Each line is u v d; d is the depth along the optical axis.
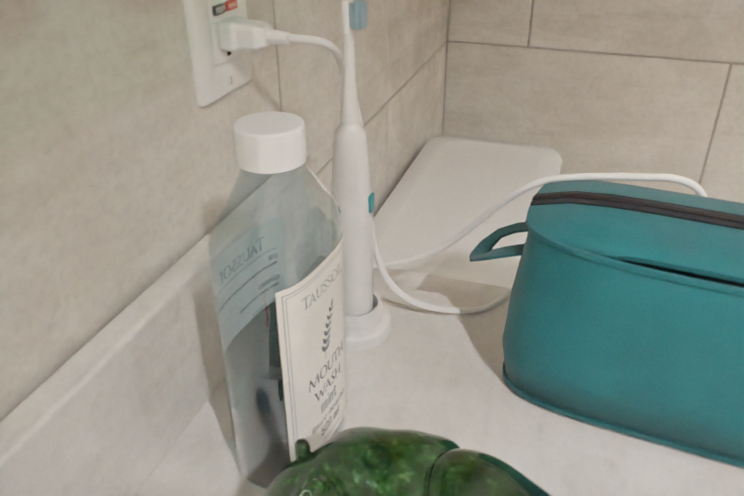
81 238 0.351
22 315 0.321
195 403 0.446
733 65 1.004
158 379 0.399
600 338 0.409
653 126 1.083
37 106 0.309
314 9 0.588
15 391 0.324
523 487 0.282
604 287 0.393
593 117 1.106
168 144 0.412
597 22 1.034
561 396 0.442
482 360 0.501
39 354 0.335
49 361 0.343
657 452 0.424
